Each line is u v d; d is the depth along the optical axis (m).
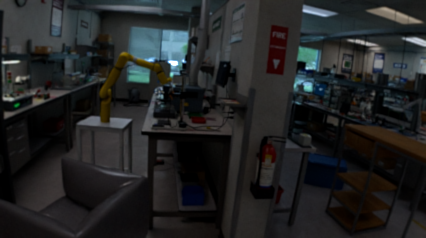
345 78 5.309
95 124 2.395
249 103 1.616
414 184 2.651
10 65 2.836
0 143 1.727
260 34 1.528
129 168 2.822
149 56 7.895
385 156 2.104
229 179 1.961
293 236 2.222
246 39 1.709
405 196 3.063
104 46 7.583
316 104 5.321
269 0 1.488
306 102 5.472
